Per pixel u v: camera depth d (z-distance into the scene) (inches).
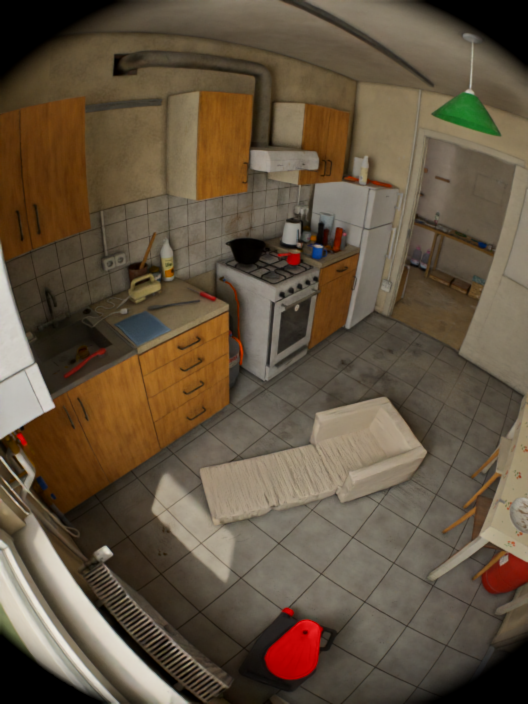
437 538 68.18
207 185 69.04
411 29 35.30
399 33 39.19
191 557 63.83
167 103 61.12
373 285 134.32
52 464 56.21
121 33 41.42
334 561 64.93
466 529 69.25
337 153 96.76
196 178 66.65
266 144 80.62
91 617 23.82
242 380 110.19
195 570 61.44
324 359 121.28
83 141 43.61
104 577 36.00
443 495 78.18
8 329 24.13
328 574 62.37
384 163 115.72
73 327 68.77
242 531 70.25
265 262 100.36
